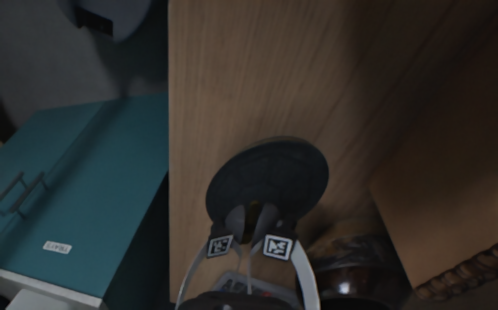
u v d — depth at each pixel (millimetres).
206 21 148
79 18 569
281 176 169
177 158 239
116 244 432
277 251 150
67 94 861
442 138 134
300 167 161
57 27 693
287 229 143
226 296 104
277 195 181
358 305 220
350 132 167
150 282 670
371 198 200
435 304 271
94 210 502
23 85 900
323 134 175
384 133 161
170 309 795
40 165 680
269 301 95
